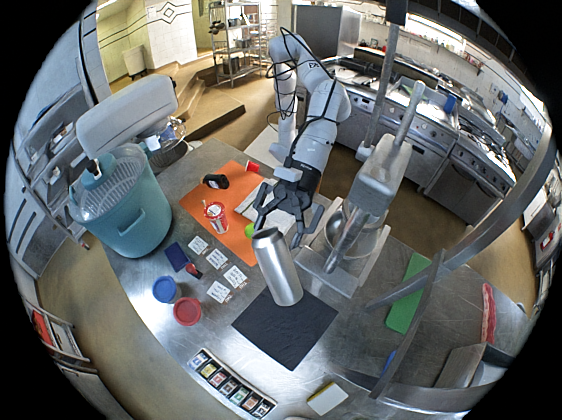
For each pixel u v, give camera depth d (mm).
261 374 426
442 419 189
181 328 491
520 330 116
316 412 346
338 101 363
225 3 2230
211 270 616
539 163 72
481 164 1262
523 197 107
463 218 1684
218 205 637
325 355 462
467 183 1458
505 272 1321
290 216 743
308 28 2438
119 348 977
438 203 1961
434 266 266
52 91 712
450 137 1400
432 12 1007
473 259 1499
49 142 879
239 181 852
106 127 666
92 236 1589
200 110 2800
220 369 414
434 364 159
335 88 359
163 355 1039
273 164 1081
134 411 594
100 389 515
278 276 374
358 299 564
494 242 1595
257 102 3253
